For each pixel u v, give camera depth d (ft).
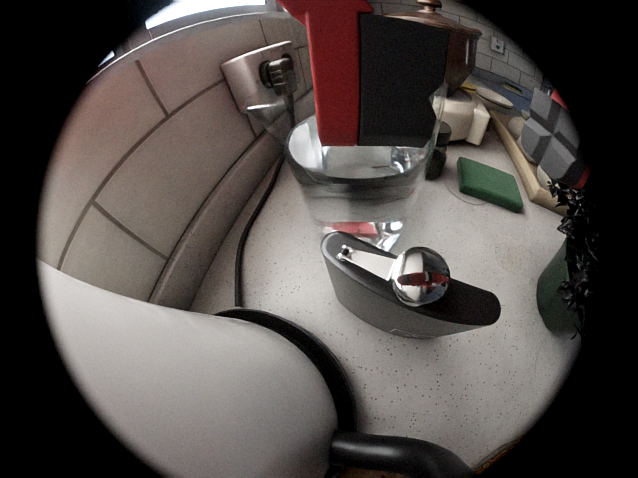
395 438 0.212
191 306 0.623
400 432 0.337
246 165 0.764
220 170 0.678
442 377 0.394
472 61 0.469
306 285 0.603
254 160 0.802
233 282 0.648
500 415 0.264
